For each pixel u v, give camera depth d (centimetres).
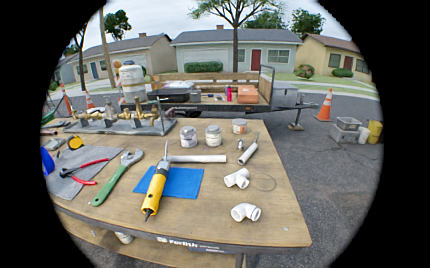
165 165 48.3
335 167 179.5
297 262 91.8
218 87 291.9
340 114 359.4
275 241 31.3
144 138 77.2
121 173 51.4
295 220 35.5
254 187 46.2
